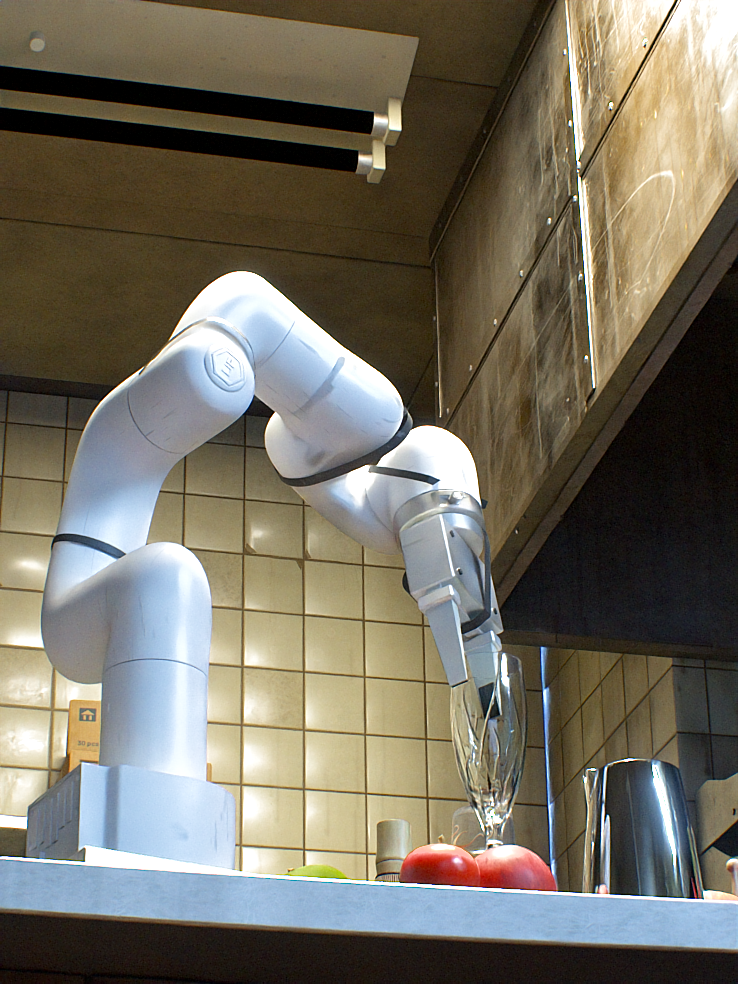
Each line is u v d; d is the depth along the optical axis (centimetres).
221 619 377.3
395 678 380.0
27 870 155.5
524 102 303.8
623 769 179.9
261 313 193.8
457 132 325.4
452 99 318.6
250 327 192.9
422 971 167.3
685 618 328.8
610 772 180.4
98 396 390.0
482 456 308.0
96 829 163.7
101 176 333.3
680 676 325.5
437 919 160.9
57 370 381.6
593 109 273.1
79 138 310.6
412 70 312.8
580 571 328.0
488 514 302.3
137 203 339.9
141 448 192.9
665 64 248.4
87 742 341.1
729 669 328.0
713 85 233.0
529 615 318.3
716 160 230.3
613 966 167.2
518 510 288.3
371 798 369.4
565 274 278.3
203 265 354.6
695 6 240.4
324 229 346.7
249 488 389.2
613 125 264.9
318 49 305.7
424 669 382.0
